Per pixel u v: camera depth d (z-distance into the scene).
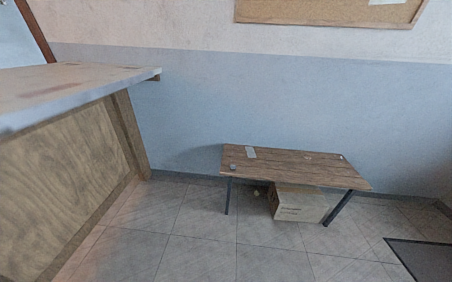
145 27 0.838
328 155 1.103
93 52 0.937
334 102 0.955
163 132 1.215
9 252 0.570
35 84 0.508
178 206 1.212
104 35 0.880
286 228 1.103
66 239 0.774
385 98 0.913
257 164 0.987
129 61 0.945
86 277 0.833
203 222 1.114
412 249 1.018
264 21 0.758
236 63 0.890
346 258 0.963
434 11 0.692
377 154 1.128
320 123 1.040
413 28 0.730
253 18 0.756
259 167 0.968
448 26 0.714
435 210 1.285
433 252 1.008
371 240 1.060
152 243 0.985
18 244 0.593
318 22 0.739
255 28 0.792
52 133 0.671
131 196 1.270
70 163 0.759
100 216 0.964
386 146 1.085
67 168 0.747
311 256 0.963
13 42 1.789
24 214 0.602
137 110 1.129
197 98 1.031
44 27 0.889
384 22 0.716
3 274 0.559
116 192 1.085
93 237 0.999
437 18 0.704
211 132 1.169
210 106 1.054
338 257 0.965
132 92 1.055
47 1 0.818
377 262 0.952
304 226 1.122
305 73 0.883
